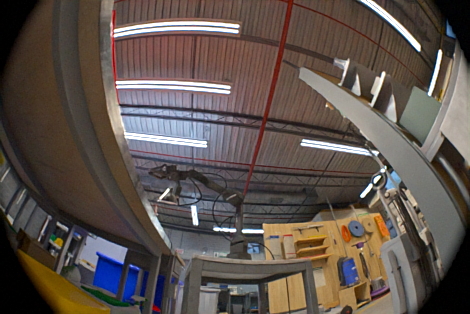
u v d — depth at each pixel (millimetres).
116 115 332
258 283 739
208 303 1498
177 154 3877
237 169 4151
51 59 188
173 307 842
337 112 3141
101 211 628
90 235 1090
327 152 3827
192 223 6105
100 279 846
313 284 430
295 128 3460
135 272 1060
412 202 2746
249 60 2597
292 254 2097
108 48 236
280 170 4239
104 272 925
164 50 2459
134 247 842
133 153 3887
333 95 1053
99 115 306
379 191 744
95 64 231
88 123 300
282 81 2845
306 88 2868
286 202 5180
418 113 418
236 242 744
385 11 1235
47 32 134
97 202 571
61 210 796
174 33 1790
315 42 2340
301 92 2959
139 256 914
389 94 656
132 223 555
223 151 3855
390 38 1900
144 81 2190
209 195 4228
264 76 2768
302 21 2129
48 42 154
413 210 729
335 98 1028
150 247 723
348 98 880
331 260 2077
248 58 2575
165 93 2942
